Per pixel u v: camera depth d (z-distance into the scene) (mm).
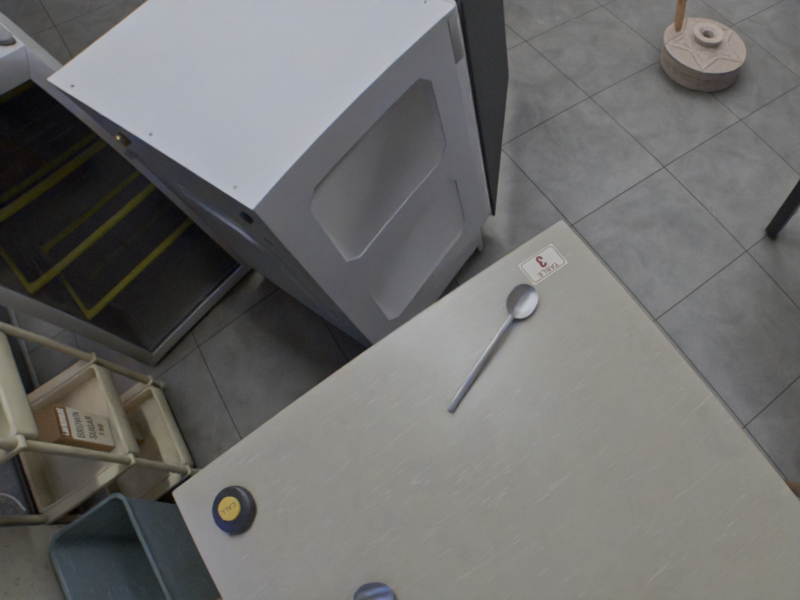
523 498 643
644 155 1703
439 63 886
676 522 631
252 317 1529
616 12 1952
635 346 705
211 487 646
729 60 1722
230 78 783
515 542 626
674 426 670
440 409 680
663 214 1626
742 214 1627
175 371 1475
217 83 781
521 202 1644
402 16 819
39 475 1097
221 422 1423
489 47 1198
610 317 719
